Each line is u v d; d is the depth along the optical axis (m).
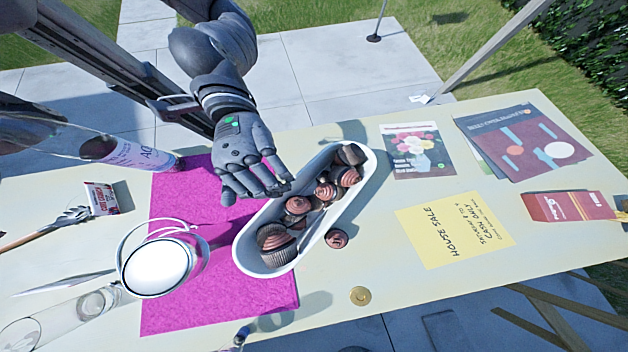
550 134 0.392
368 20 1.711
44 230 0.333
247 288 0.304
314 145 0.405
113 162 0.264
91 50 0.278
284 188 0.156
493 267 0.313
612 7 1.215
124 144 0.265
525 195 0.347
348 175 0.230
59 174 0.390
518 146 0.383
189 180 0.375
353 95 1.390
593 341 0.843
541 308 0.661
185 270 0.189
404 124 0.416
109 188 0.367
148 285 0.183
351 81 1.442
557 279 0.934
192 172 0.382
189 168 0.385
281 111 1.347
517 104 0.436
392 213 0.349
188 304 0.297
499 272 0.310
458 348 0.819
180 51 0.118
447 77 1.404
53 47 0.260
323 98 1.385
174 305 0.297
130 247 0.334
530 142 0.386
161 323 0.289
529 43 1.549
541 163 0.369
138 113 1.362
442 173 0.372
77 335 0.289
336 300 0.300
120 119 1.345
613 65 1.277
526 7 0.783
